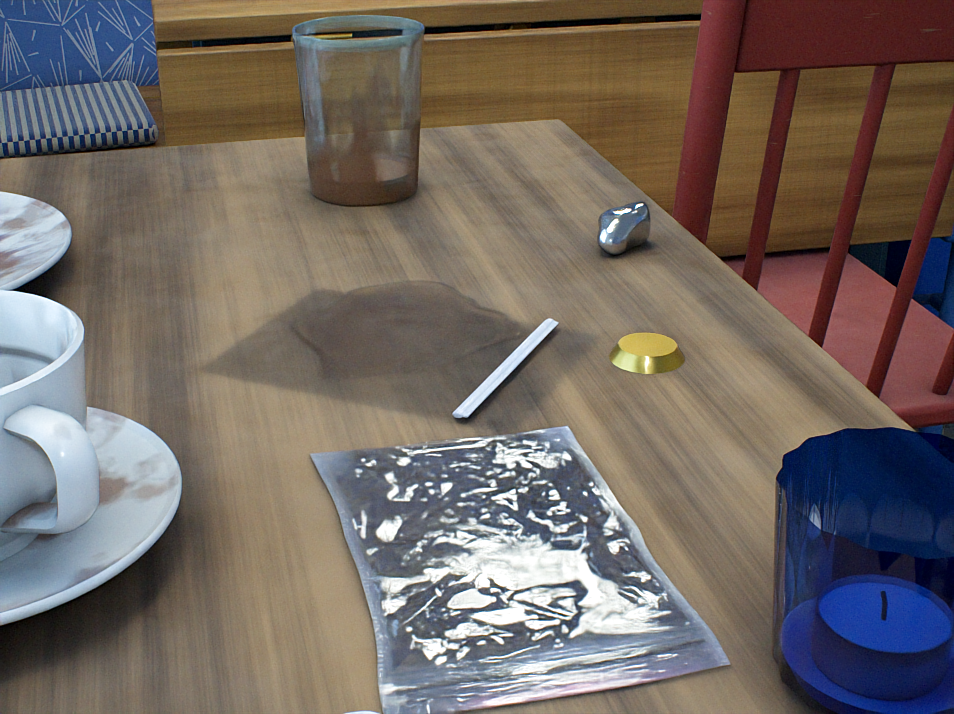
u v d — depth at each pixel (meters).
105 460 0.469
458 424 0.524
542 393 0.548
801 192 1.489
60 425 0.380
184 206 0.767
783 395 0.545
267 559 0.439
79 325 0.425
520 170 0.826
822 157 1.477
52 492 0.419
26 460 0.397
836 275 1.081
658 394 0.546
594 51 1.367
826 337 1.319
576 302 0.635
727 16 0.900
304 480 0.485
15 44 2.196
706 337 0.597
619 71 1.382
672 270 0.672
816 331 1.118
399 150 0.867
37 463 0.401
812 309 1.383
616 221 0.686
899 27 0.944
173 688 0.379
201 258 0.691
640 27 1.370
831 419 0.525
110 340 0.598
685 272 0.669
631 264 0.679
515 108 1.373
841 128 1.468
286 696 0.376
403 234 0.722
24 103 2.024
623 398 0.543
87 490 0.385
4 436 0.388
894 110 1.474
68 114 1.961
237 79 1.296
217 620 0.408
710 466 0.492
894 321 1.132
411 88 1.339
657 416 0.529
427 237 0.717
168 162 0.847
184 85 1.286
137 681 0.382
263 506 0.469
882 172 1.503
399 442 0.511
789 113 0.971
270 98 1.311
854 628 0.370
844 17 0.929
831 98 1.451
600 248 0.701
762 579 0.426
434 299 0.637
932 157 1.510
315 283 0.658
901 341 1.309
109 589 0.423
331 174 0.821
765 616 0.408
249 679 0.383
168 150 0.872
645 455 0.500
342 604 0.416
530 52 1.352
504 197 0.778
